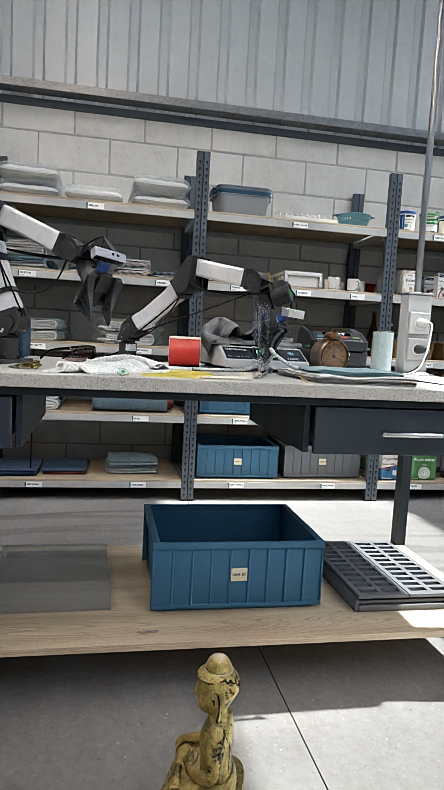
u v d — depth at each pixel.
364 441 1.561
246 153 4.102
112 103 3.890
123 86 3.952
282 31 4.125
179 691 1.701
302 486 3.794
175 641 1.584
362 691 1.751
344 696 1.721
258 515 2.177
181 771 1.201
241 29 4.051
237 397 1.488
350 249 4.260
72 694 1.660
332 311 4.347
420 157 4.338
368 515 3.562
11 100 3.786
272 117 3.989
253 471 3.768
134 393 1.439
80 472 3.641
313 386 1.486
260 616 1.754
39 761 1.397
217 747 1.144
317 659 1.914
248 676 1.796
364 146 4.247
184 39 3.990
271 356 1.832
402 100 4.316
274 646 1.980
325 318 4.343
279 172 4.161
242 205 3.603
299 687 1.754
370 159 4.272
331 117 4.256
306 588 1.824
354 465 3.929
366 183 4.286
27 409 1.511
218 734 1.157
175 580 1.743
